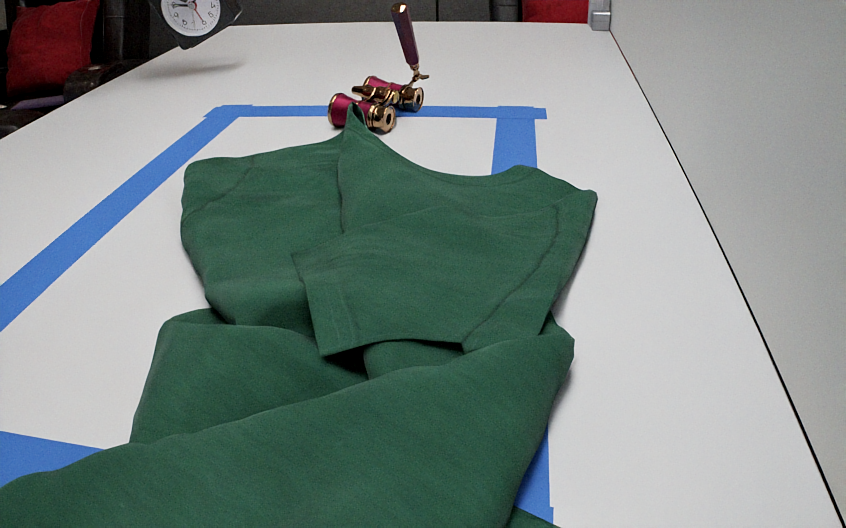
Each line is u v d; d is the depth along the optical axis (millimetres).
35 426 275
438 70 768
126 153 569
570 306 343
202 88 746
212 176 481
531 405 250
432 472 218
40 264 400
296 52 884
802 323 268
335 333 290
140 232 433
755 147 335
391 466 219
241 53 898
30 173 541
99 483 222
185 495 215
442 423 234
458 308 317
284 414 235
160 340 290
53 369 309
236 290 315
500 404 244
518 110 626
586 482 243
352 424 233
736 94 369
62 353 320
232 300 308
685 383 287
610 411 275
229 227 416
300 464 225
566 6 2161
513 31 959
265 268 369
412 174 459
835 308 238
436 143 556
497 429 235
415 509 205
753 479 238
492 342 291
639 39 703
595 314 336
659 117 590
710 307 337
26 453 260
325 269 349
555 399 283
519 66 775
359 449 225
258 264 372
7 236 437
